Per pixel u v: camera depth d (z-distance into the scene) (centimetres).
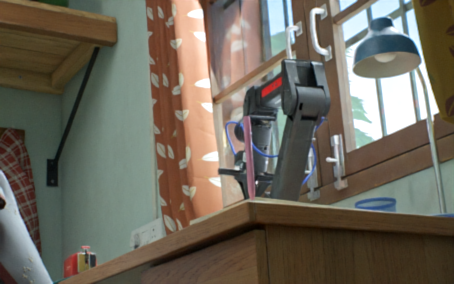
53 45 325.4
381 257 121.8
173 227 234.4
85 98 331.4
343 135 182.6
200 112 226.6
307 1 200.3
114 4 314.7
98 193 308.1
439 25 149.9
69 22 298.5
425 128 160.5
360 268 119.1
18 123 343.6
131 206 280.5
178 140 229.8
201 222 119.3
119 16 308.8
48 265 332.3
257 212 109.4
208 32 243.8
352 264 118.6
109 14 318.2
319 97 161.9
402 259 123.9
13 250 132.7
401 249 124.4
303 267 113.8
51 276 331.6
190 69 230.2
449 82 146.3
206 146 223.8
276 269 111.4
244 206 109.5
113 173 297.5
